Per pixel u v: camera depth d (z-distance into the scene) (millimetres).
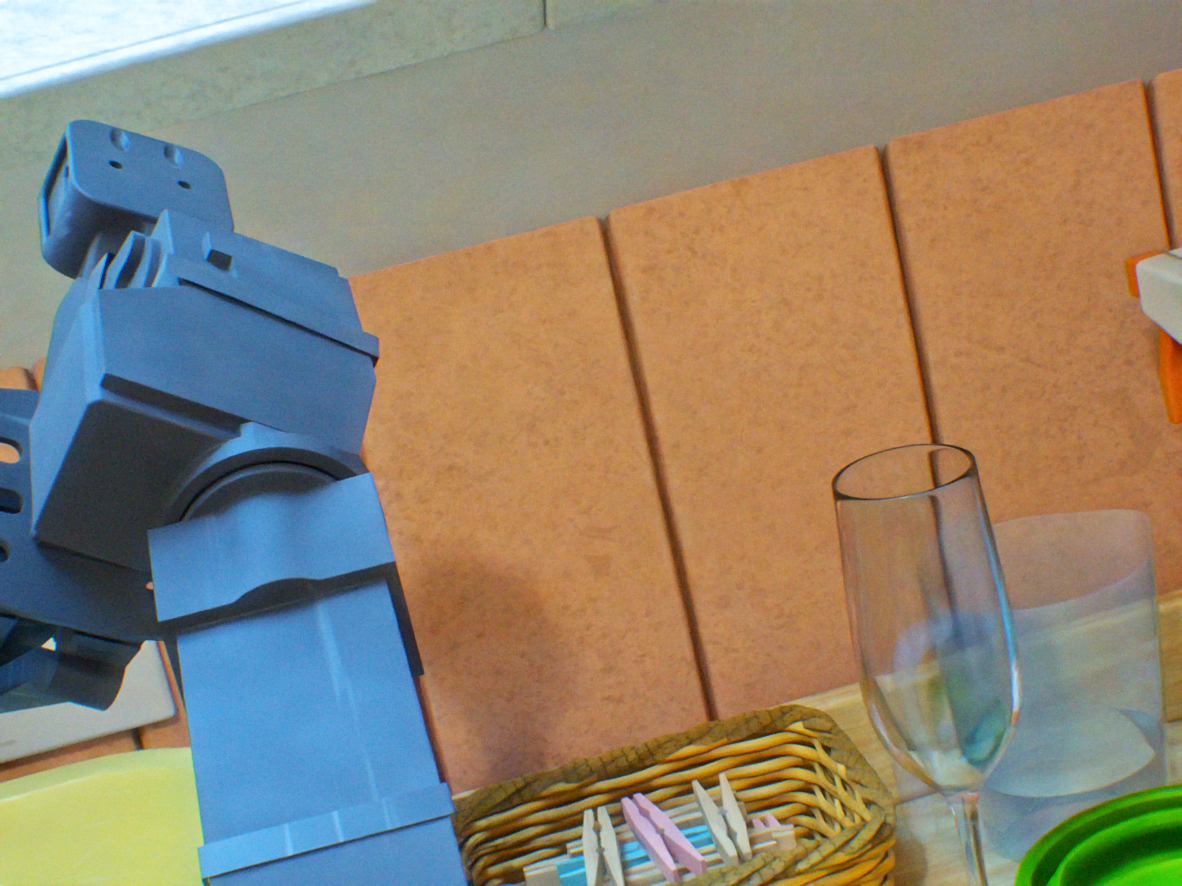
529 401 1121
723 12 990
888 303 1138
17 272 1011
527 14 937
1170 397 1078
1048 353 1157
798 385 1140
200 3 900
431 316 1103
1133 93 1131
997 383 1157
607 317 1117
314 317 583
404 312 1100
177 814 1014
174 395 518
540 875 1096
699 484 1145
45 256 705
